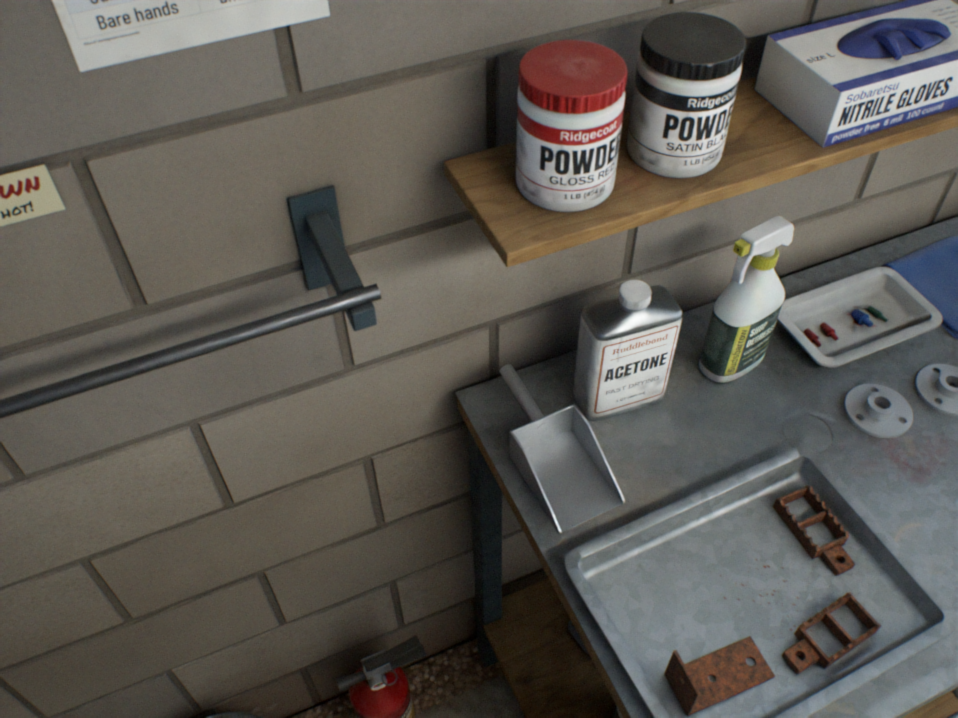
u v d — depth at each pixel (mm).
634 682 907
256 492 1214
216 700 1610
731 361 1174
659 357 1109
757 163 905
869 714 916
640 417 1176
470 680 1851
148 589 1272
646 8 907
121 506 1117
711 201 887
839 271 1358
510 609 1720
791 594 1003
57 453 1005
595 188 840
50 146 747
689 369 1230
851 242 1400
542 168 823
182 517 1185
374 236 973
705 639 969
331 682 1765
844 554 1021
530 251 827
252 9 736
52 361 910
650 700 894
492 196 873
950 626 942
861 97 889
